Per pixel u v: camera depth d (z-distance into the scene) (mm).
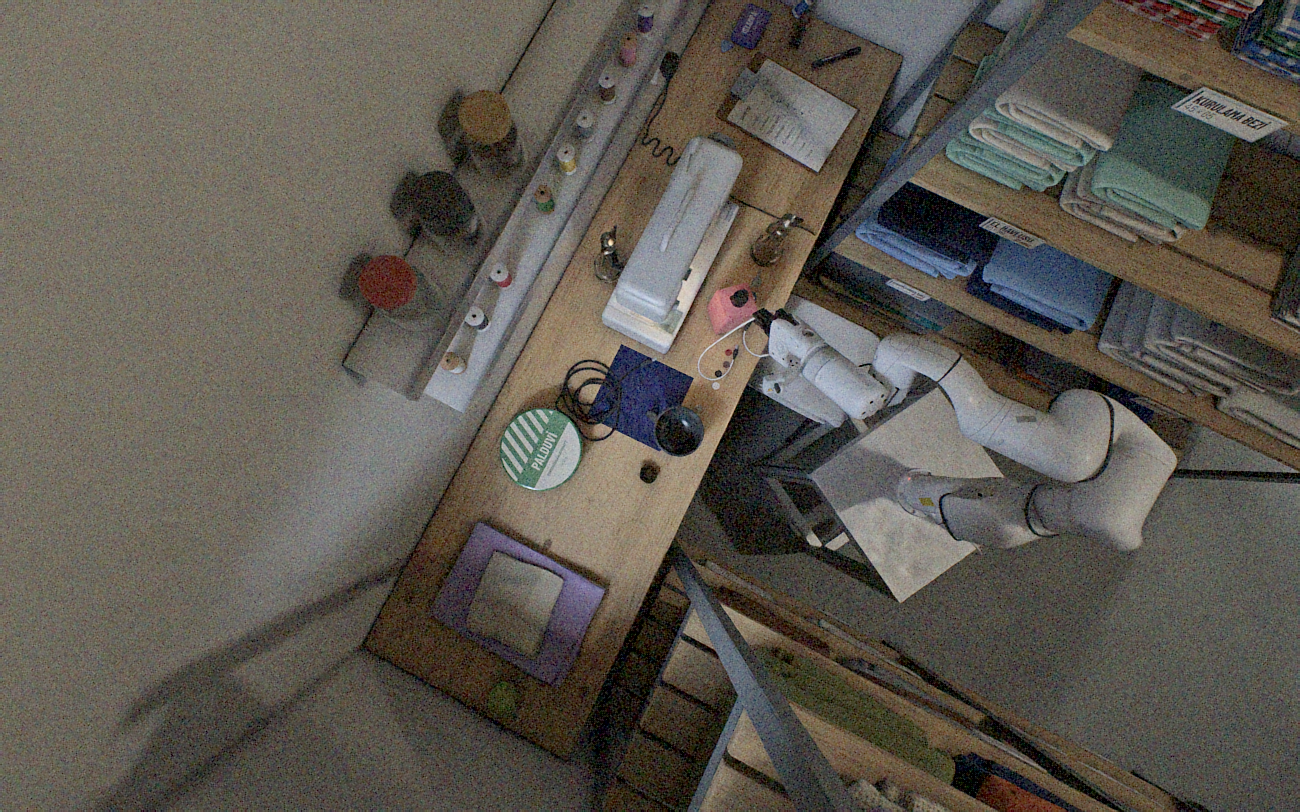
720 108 1311
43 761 429
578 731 1119
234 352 414
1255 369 1235
